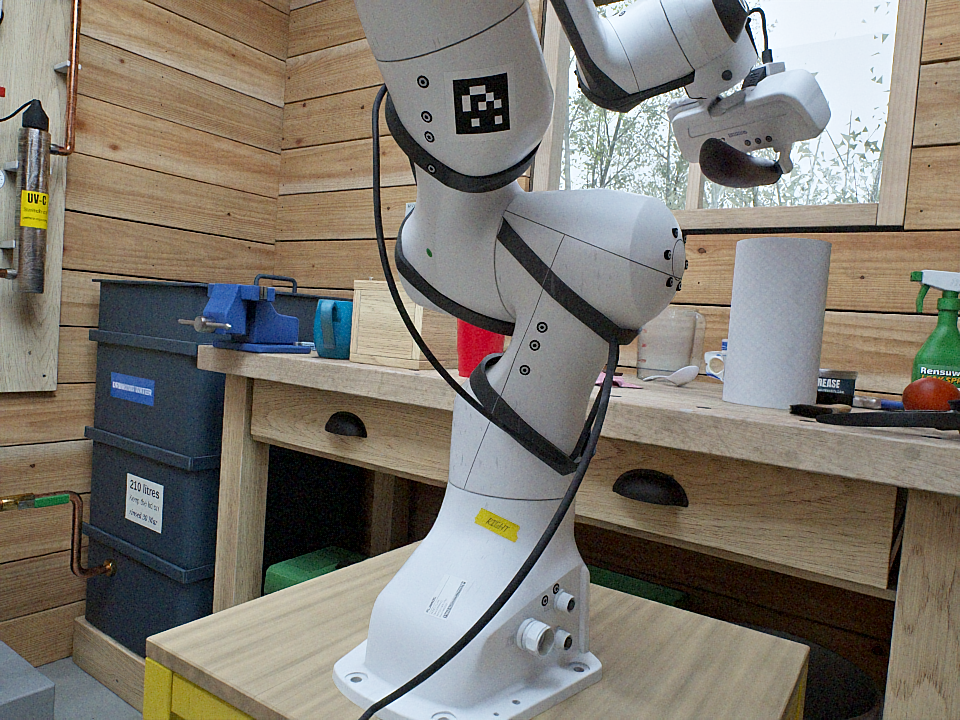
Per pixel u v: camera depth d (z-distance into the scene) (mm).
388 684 492
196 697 523
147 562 1581
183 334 1513
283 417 1335
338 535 1861
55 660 1794
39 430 1714
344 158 2050
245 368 1315
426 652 479
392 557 790
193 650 542
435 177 488
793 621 1324
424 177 504
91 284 1786
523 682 511
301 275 2159
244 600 1432
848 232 1287
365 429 1204
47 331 1689
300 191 2165
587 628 565
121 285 1670
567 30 687
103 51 1756
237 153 2099
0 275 1530
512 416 526
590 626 643
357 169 2018
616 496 929
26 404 1685
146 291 1603
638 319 513
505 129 456
